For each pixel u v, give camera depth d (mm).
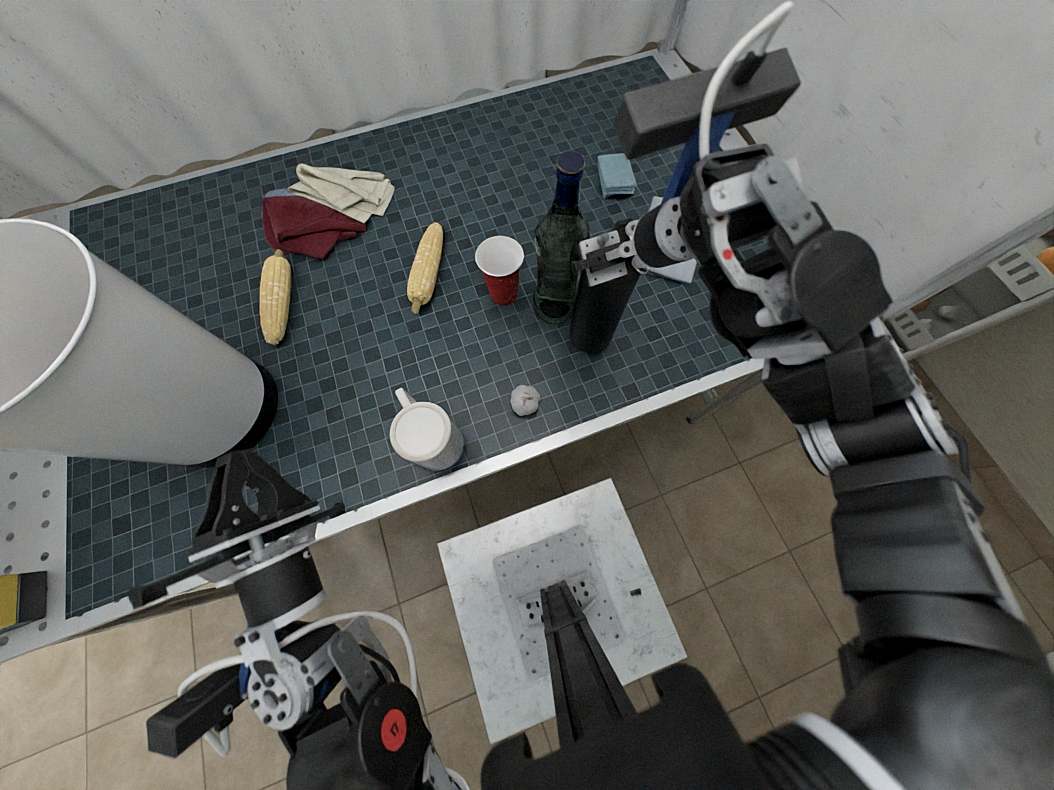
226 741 315
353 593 1233
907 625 187
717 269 307
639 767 168
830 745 157
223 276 707
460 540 842
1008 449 1243
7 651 514
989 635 170
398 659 1174
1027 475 1220
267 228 704
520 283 700
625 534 845
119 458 458
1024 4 431
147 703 1139
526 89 869
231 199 767
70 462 596
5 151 667
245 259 719
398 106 839
